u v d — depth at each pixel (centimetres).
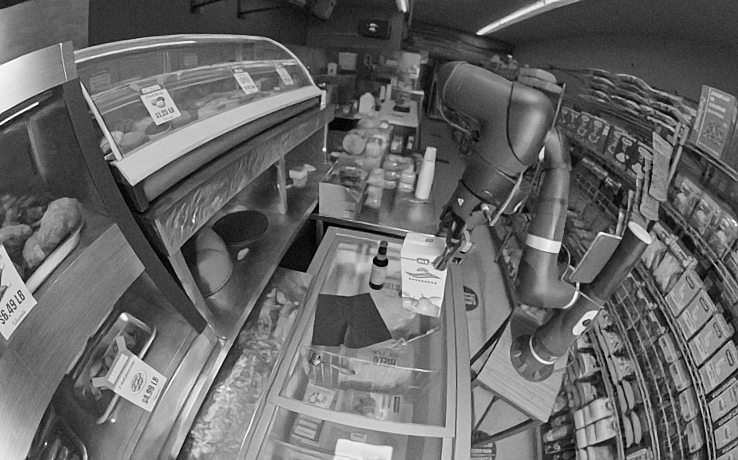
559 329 60.5
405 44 698.3
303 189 135.5
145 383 34.4
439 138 621.1
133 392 30.8
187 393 46.5
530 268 59.0
